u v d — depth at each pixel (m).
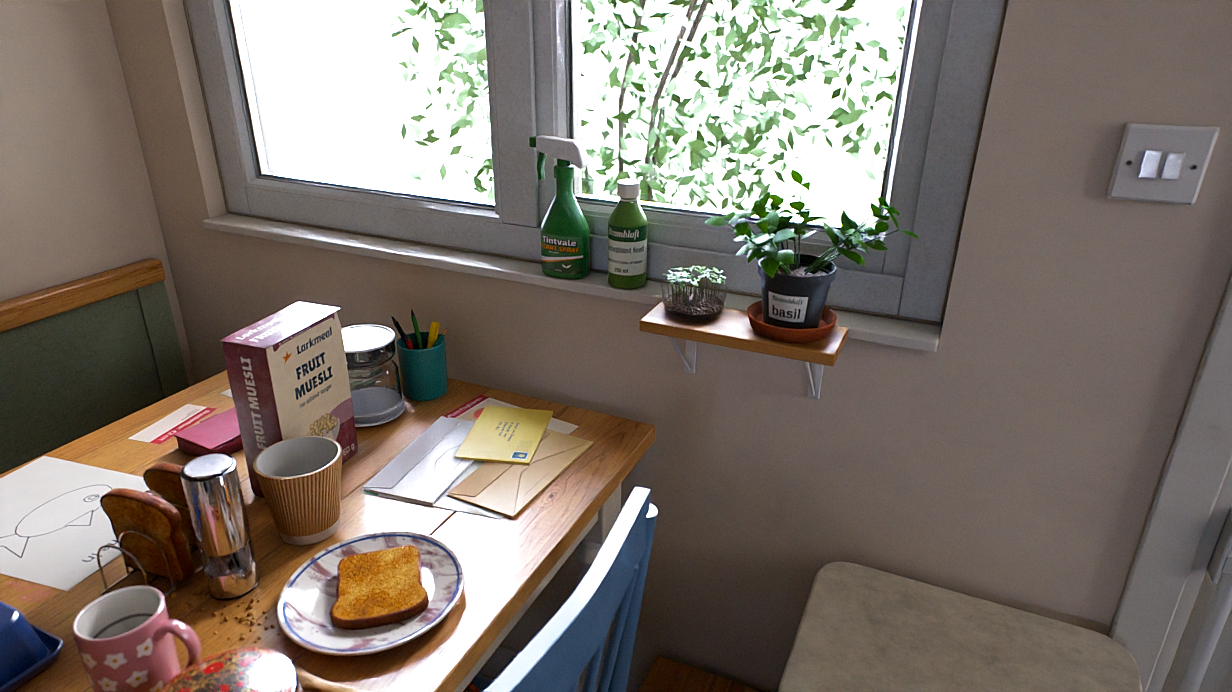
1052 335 1.050
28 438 1.519
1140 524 1.093
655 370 1.323
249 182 1.618
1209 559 1.074
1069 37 0.926
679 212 1.284
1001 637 1.131
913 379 1.147
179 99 1.544
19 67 1.420
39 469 1.180
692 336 1.128
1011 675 1.069
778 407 1.253
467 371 1.498
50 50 1.459
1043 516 1.143
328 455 1.055
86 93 1.526
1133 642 1.144
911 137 1.084
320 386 1.117
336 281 1.552
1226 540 1.035
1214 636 1.119
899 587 1.220
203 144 1.593
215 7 1.489
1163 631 1.121
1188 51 0.889
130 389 1.684
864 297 1.178
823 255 1.083
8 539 1.034
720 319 1.160
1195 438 1.014
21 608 0.923
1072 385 1.062
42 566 0.987
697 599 1.469
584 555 1.345
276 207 1.607
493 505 1.096
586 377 1.388
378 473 1.165
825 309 1.145
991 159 1.003
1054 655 1.103
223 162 1.621
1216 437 1.004
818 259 1.087
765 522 1.344
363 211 1.517
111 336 1.626
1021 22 0.939
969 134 1.044
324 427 1.138
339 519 1.061
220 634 0.884
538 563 0.993
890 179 1.125
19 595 0.942
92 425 1.625
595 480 1.163
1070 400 1.070
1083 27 0.918
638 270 1.262
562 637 0.714
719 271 1.259
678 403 1.328
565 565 1.579
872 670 1.071
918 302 1.149
